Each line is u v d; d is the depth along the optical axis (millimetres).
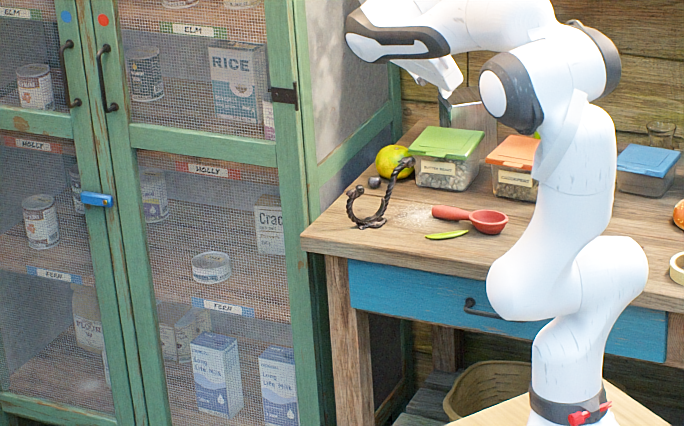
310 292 3144
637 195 3000
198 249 3557
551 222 2221
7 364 3790
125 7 3164
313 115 3029
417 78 2748
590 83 2177
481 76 2178
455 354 3590
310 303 3155
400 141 3305
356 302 2974
